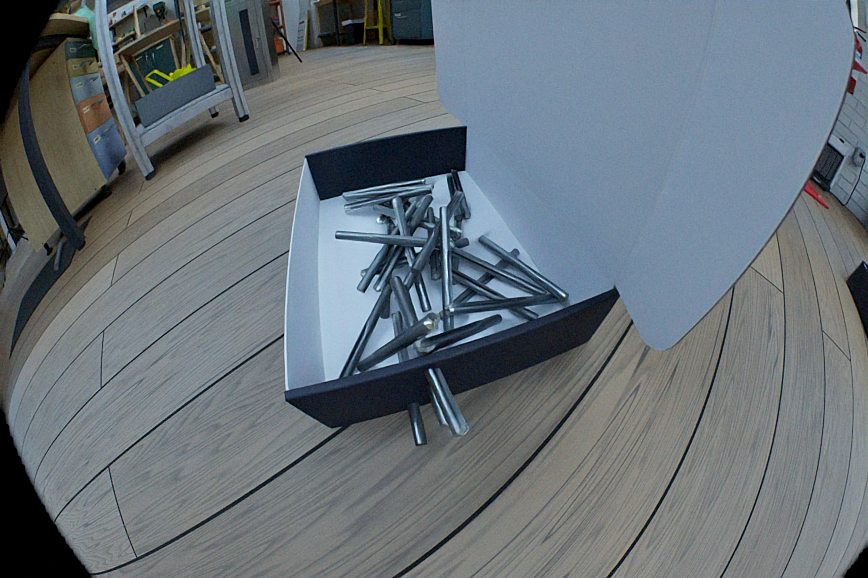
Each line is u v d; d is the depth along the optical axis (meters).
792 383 0.195
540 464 0.182
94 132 0.357
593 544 0.135
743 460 0.155
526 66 0.211
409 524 0.149
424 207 0.302
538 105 0.219
